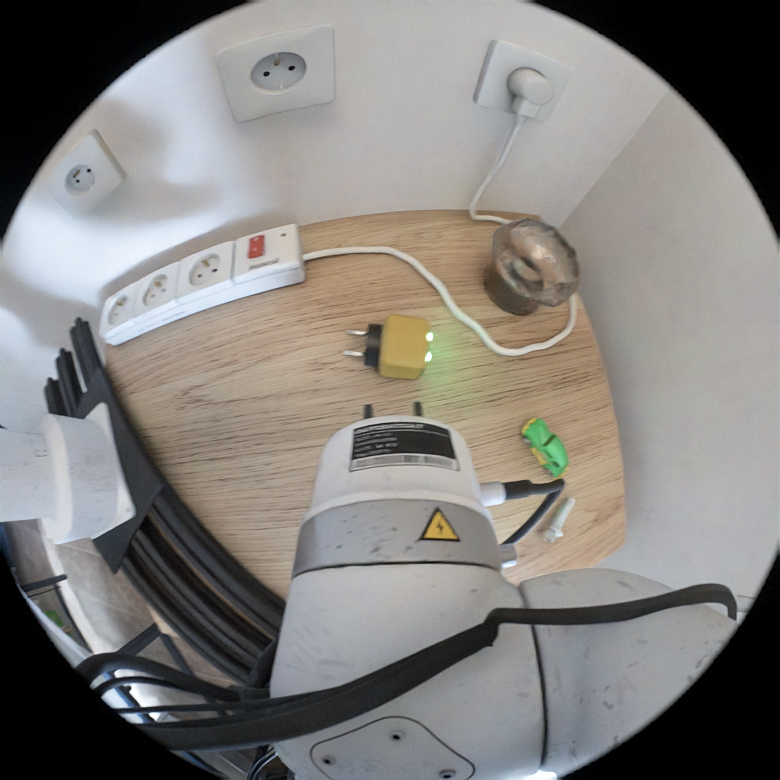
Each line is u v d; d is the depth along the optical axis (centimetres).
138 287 21.8
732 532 9.9
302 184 22.4
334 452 12.0
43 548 67.9
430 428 12.3
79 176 6.5
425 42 7.9
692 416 18.7
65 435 12.4
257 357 25.5
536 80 9.0
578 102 11.4
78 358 20.6
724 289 11.1
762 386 7.9
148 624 80.3
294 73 9.5
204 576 18.7
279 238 23.5
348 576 6.1
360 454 11.1
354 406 25.4
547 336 28.1
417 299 27.6
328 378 25.7
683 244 14.6
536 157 20.9
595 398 27.4
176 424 23.8
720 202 6.6
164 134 9.7
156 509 19.5
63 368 20.1
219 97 9.2
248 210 23.4
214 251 22.9
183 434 23.7
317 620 5.4
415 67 10.7
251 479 23.6
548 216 32.0
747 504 8.6
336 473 10.9
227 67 6.3
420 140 19.3
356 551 6.7
